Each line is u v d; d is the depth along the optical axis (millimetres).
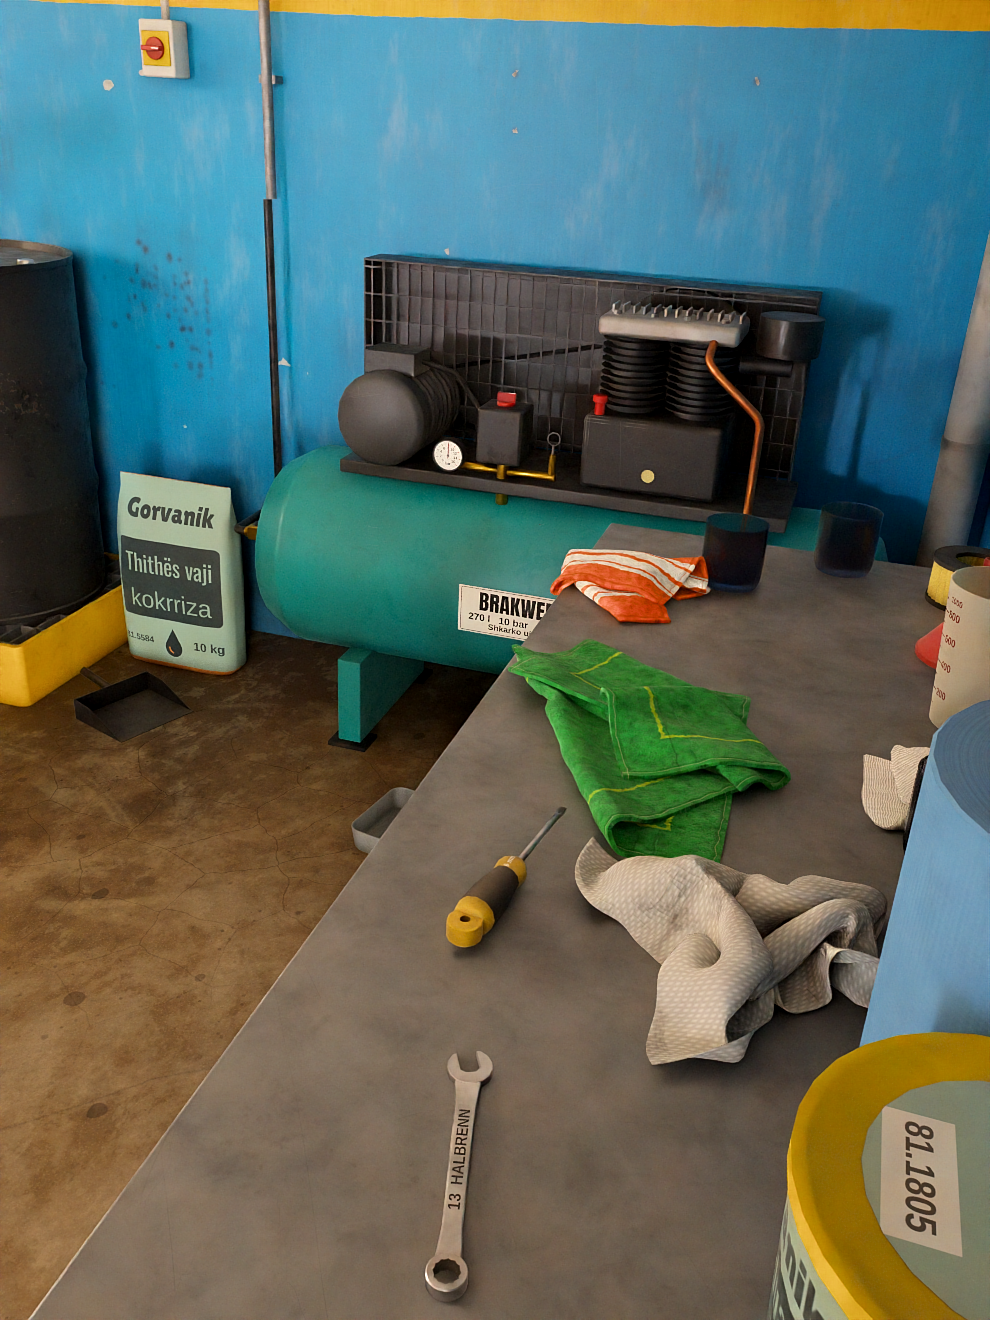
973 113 2399
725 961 790
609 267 2738
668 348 2458
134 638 3225
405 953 859
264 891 2344
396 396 2531
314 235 2926
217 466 3282
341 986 825
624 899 893
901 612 1498
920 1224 469
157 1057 1935
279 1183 675
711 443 2409
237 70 2821
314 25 2725
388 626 2701
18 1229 1640
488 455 2517
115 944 2182
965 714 675
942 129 2426
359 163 2820
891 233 2530
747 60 2483
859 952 810
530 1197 674
